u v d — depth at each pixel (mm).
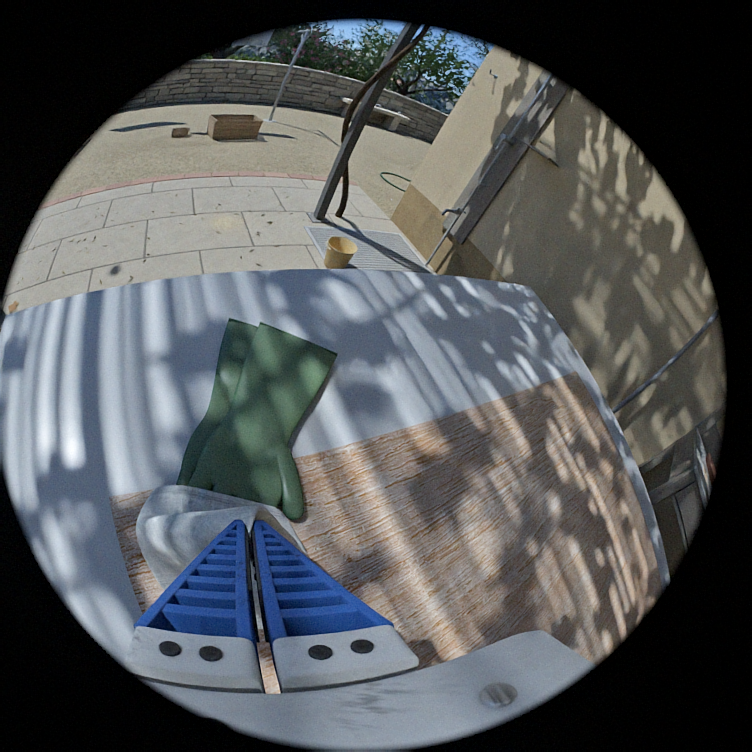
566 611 351
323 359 430
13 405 224
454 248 1970
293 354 415
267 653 226
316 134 3444
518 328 720
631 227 981
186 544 159
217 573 75
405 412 452
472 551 368
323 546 314
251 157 2354
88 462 254
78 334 316
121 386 315
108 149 1843
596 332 1309
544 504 454
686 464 685
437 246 2002
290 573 82
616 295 1166
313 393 395
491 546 380
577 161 1084
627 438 1222
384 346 506
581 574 401
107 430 282
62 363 287
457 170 1755
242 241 1618
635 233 973
